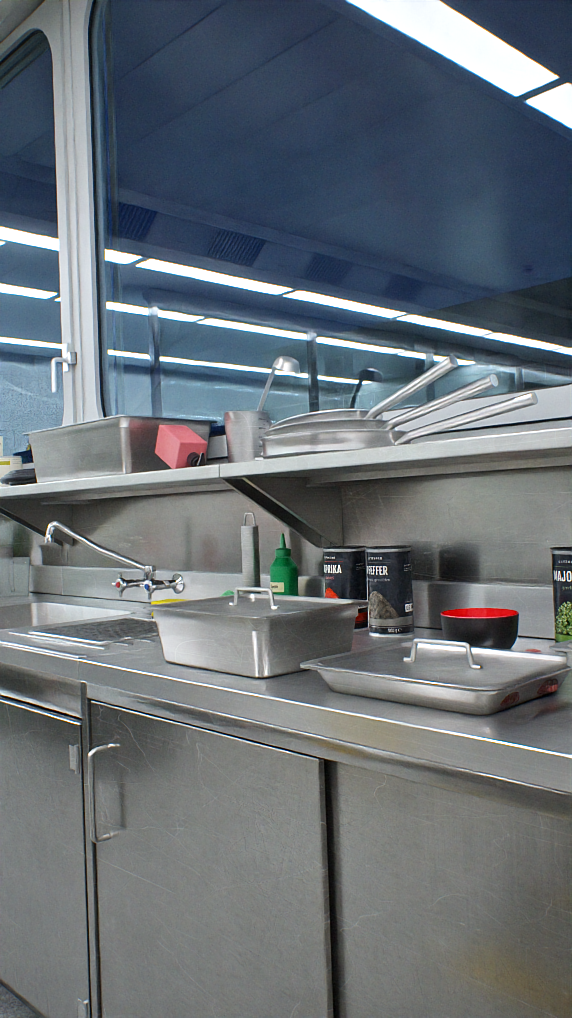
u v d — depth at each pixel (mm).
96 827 1571
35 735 1725
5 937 1843
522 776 914
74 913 1623
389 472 1787
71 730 1619
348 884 1140
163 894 1418
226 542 2358
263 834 1233
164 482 1991
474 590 1743
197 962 1354
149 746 1440
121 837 1509
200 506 2440
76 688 1642
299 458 1658
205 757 1329
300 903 1179
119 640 1768
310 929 1166
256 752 1241
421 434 1651
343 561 1822
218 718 1294
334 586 1829
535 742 925
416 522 1878
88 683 1570
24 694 1801
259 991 1246
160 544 2587
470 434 1786
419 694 1100
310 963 1167
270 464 1719
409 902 1065
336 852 1155
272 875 1220
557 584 1455
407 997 1070
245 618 1311
